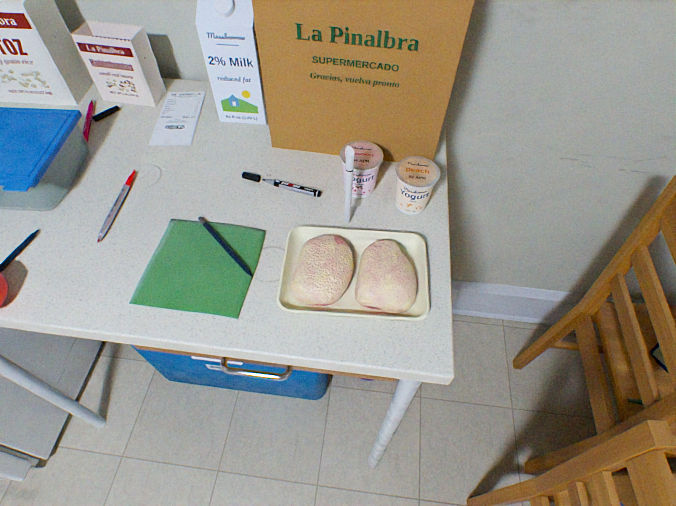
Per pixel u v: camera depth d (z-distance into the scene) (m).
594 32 0.762
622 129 0.914
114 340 0.588
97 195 0.717
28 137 0.682
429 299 0.610
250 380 1.310
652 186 1.029
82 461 1.289
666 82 0.818
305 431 1.353
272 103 0.716
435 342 0.571
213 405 1.395
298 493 1.251
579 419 1.387
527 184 1.075
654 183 1.020
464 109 0.924
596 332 1.571
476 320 1.593
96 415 1.303
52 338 1.229
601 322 1.097
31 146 0.669
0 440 1.075
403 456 1.315
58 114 0.717
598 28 0.756
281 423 1.366
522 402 1.417
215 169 0.758
